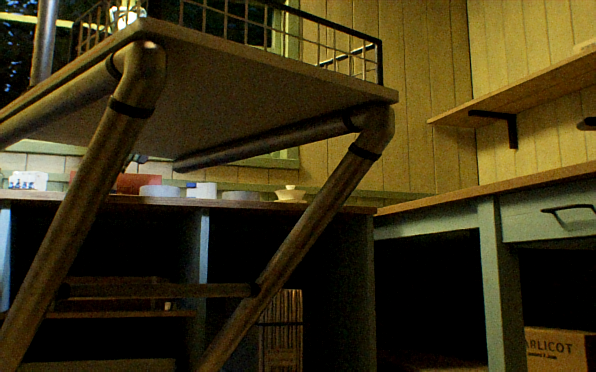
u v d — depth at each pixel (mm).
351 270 1941
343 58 1118
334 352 2009
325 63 1149
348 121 1046
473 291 2481
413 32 2676
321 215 1075
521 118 2389
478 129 2643
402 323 2346
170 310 1658
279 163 2309
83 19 953
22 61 3673
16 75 3159
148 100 752
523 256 2317
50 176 2042
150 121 1160
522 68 2409
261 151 1247
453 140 2615
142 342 2026
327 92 977
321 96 998
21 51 3224
